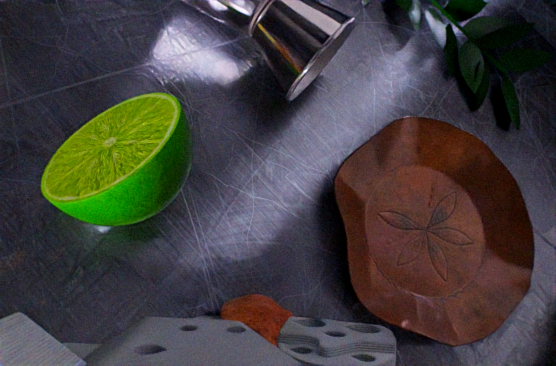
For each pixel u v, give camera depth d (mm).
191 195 160
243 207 163
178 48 176
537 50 209
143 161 115
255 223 162
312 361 60
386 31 202
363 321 161
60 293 141
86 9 172
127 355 54
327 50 179
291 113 179
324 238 167
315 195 171
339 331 69
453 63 204
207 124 169
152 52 173
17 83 157
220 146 168
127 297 145
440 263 173
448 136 182
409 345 162
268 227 163
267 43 153
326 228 168
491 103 204
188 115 168
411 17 197
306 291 159
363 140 183
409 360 161
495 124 201
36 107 156
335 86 187
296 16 147
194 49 177
